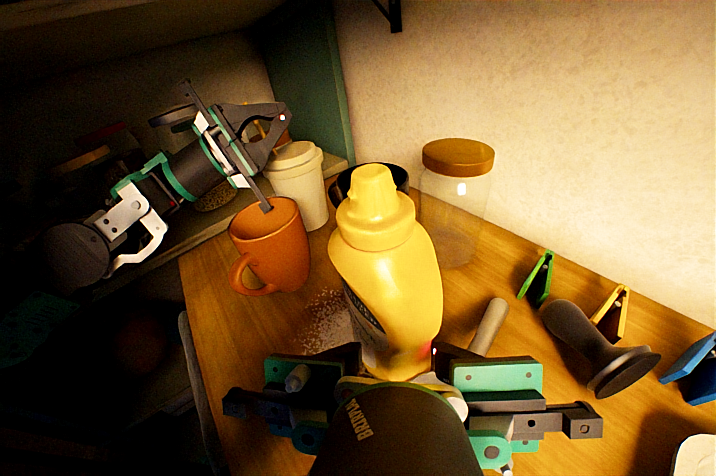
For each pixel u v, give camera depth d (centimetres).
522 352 20.5
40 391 37.9
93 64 42.0
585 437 7.7
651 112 15.8
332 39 40.0
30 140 41.3
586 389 16.9
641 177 18.2
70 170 29.3
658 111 15.4
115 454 17.9
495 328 20.2
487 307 23.6
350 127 51.8
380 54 35.7
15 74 30.4
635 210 19.7
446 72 29.1
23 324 18.4
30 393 35.9
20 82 34.9
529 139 25.3
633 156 18.1
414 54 31.2
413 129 39.1
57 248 18.5
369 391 8.4
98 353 50.4
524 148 26.3
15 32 19.4
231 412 10.8
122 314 58.4
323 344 25.0
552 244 28.8
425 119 36.1
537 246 29.9
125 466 18.8
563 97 20.5
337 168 55.4
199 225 44.6
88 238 19.6
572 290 24.0
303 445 8.8
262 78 66.0
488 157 21.5
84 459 15.5
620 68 16.1
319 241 38.2
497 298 23.6
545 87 21.3
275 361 12.1
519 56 21.7
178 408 63.9
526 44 20.6
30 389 36.3
